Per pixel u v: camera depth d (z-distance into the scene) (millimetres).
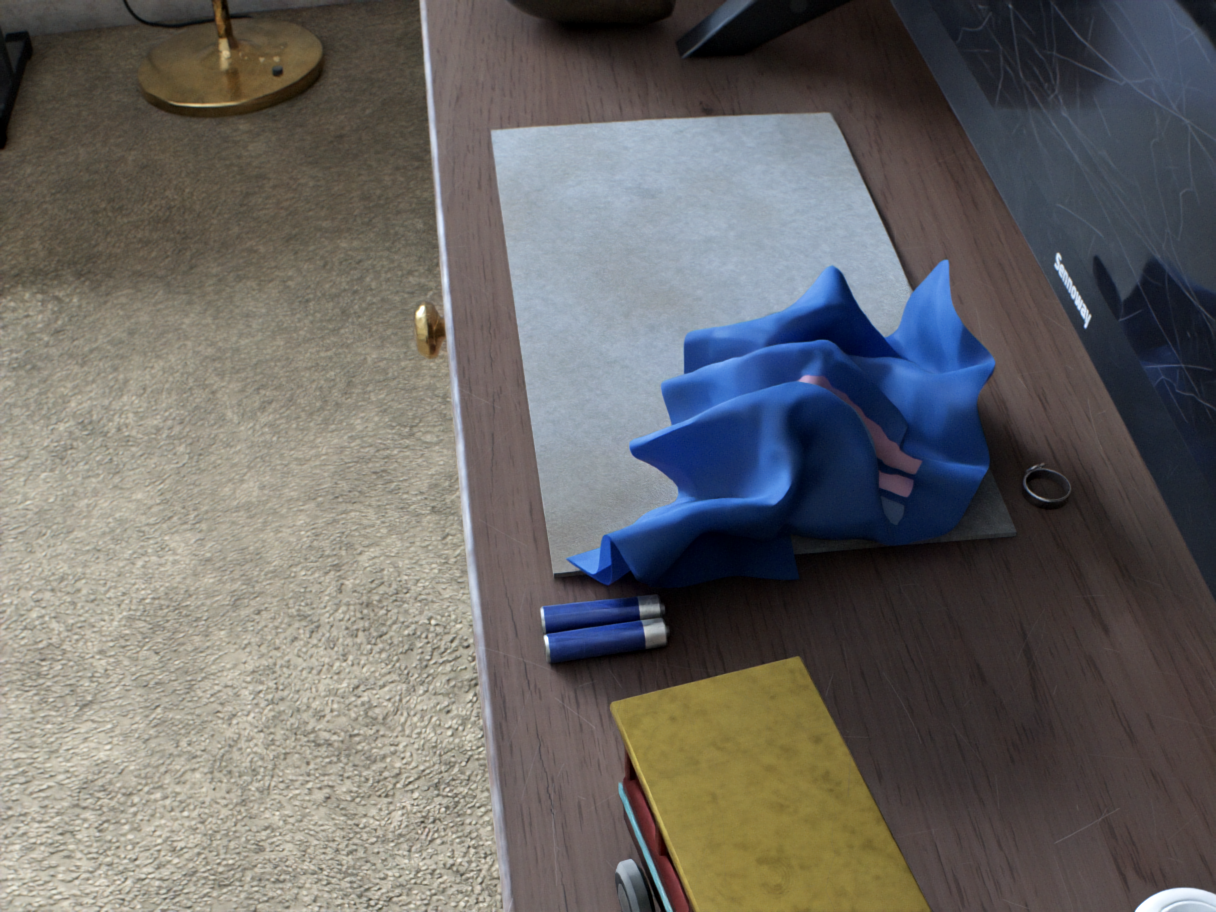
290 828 1338
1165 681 555
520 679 538
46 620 1466
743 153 748
